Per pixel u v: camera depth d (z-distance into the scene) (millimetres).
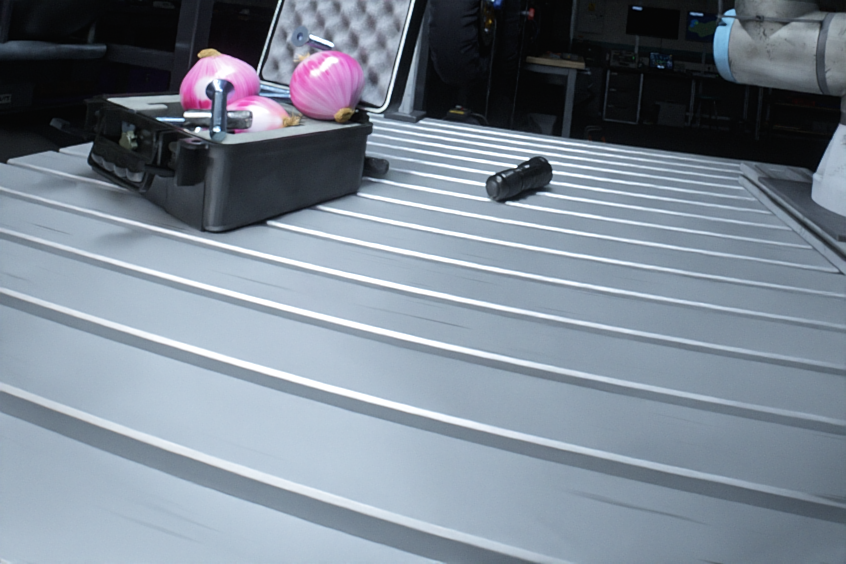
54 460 159
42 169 418
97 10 799
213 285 280
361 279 313
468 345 256
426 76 1732
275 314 270
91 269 277
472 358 251
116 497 150
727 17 558
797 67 499
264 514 152
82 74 3702
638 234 441
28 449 161
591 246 405
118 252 300
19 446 162
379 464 177
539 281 342
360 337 252
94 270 277
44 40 786
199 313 252
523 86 9879
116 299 253
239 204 355
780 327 301
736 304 327
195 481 169
